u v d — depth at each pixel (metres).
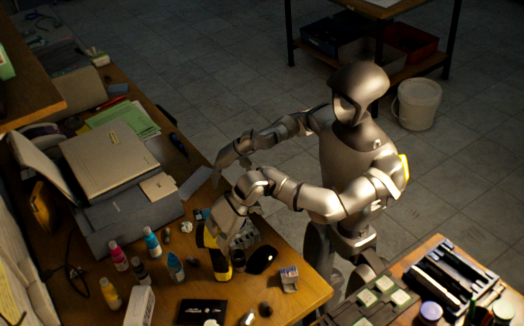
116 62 3.987
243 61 3.802
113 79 2.251
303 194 1.045
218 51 3.968
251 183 1.038
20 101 0.937
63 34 2.697
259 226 1.475
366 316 1.006
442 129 2.936
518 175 2.578
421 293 1.042
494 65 3.435
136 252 1.440
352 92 1.045
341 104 3.233
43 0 5.275
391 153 1.144
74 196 1.481
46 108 0.912
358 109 1.074
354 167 1.160
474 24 3.937
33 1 5.282
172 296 1.310
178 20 4.515
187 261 1.397
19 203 1.652
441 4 4.279
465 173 2.628
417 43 3.327
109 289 1.235
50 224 1.516
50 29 2.769
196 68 3.785
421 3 2.775
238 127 3.140
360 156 1.148
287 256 1.379
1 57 0.981
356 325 0.990
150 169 1.490
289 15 3.407
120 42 4.270
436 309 0.982
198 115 3.287
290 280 1.287
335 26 3.542
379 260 1.395
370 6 2.655
